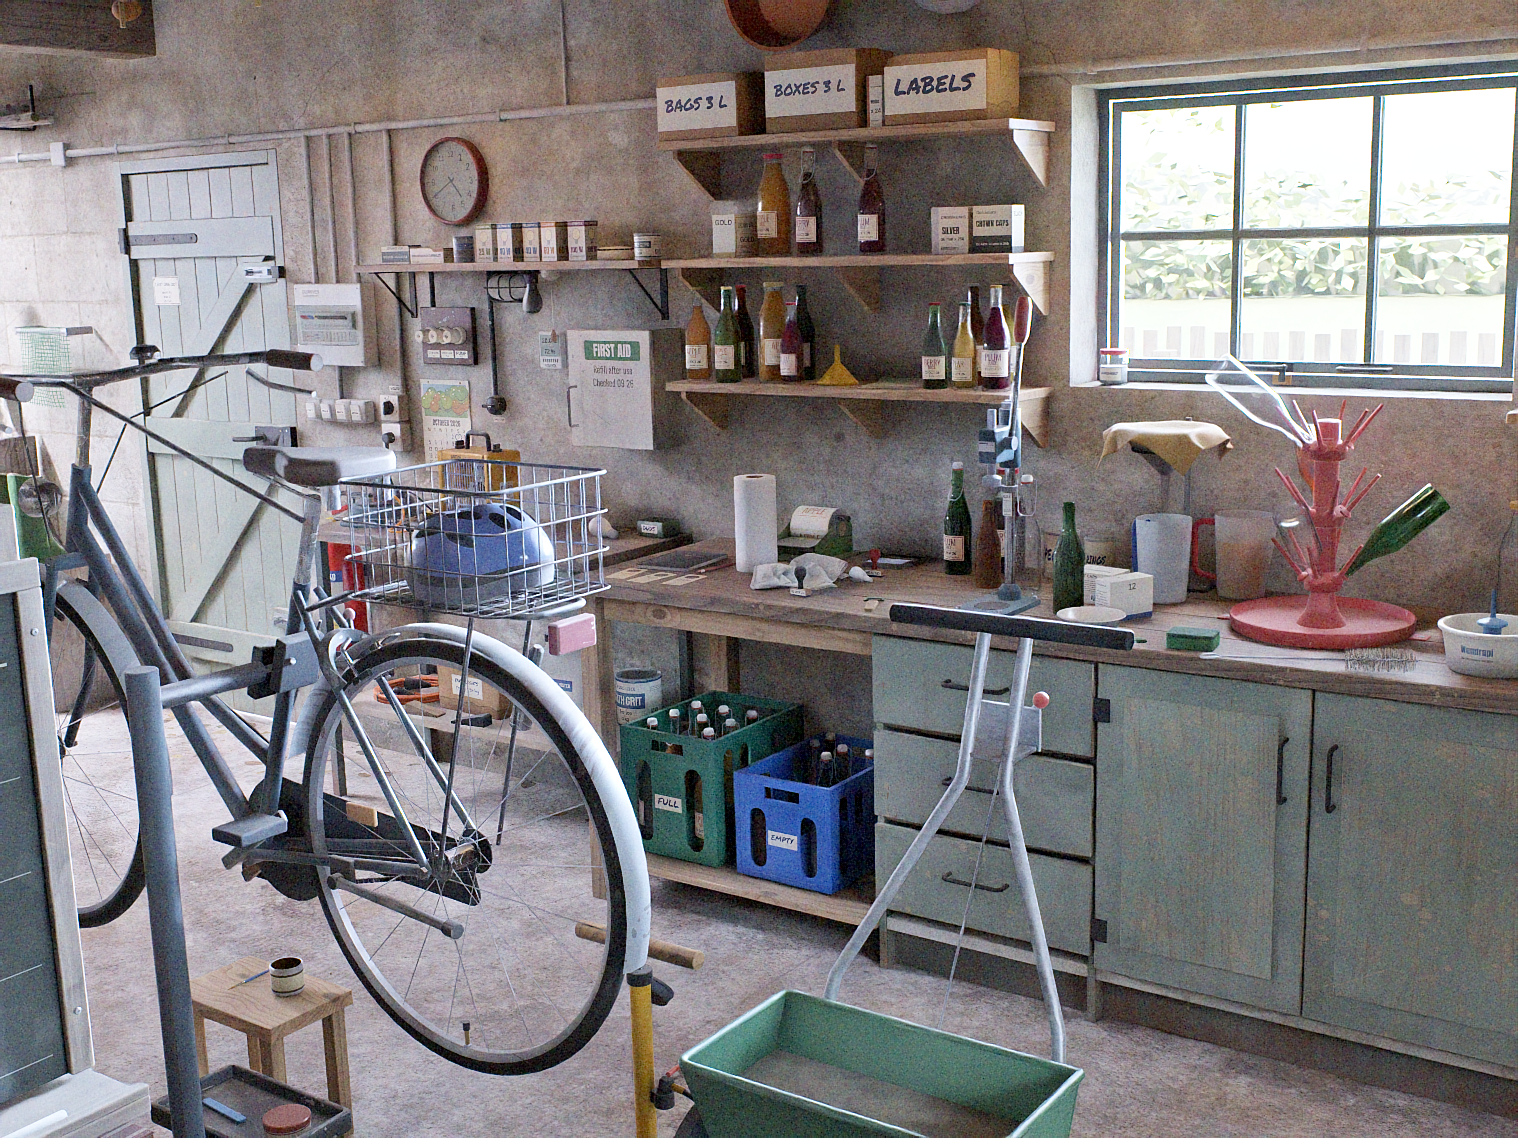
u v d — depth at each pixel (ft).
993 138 13.493
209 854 15.843
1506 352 12.049
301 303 18.224
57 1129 4.767
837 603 12.761
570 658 16.030
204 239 19.288
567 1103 11.102
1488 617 10.368
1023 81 13.263
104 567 9.713
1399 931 10.547
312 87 17.850
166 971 8.392
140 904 14.672
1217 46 12.349
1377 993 10.697
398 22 16.980
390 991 8.901
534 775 17.709
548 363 16.515
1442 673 10.342
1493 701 9.916
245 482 19.728
